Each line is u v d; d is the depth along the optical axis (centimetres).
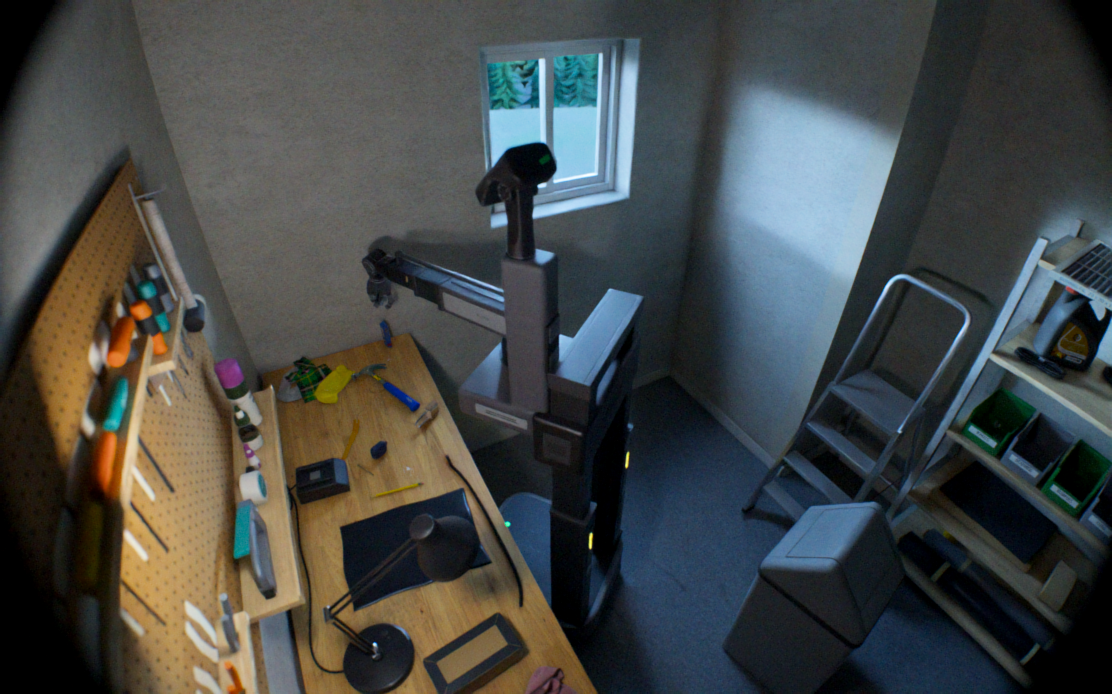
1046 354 154.1
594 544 211.7
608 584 198.4
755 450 281.1
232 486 109.8
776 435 265.3
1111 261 136.9
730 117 235.9
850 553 144.5
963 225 192.4
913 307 221.1
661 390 325.9
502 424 138.3
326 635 119.6
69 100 73.4
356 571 133.9
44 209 59.6
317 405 186.4
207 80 145.3
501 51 197.6
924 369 223.3
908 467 226.3
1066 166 153.1
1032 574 165.9
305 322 201.1
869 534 150.7
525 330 117.7
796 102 202.6
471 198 209.0
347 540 141.8
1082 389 143.1
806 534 163.8
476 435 280.6
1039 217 166.1
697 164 258.6
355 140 176.5
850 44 174.8
